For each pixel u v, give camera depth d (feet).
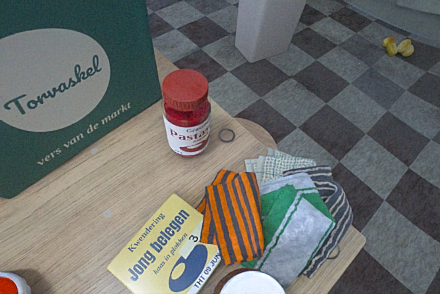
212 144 1.536
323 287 1.161
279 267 1.124
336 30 6.619
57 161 1.360
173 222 1.208
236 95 5.142
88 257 1.166
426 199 4.185
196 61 5.594
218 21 6.441
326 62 5.870
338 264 1.219
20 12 0.835
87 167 1.406
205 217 1.220
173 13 6.520
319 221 1.076
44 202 1.285
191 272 1.100
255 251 1.070
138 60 1.336
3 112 0.983
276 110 4.998
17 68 0.919
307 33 6.430
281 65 5.702
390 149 4.684
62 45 0.981
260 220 1.111
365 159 4.530
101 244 1.201
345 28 6.708
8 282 1.011
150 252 1.132
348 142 4.701
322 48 6.142
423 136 4.903
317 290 1.153
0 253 1.155
